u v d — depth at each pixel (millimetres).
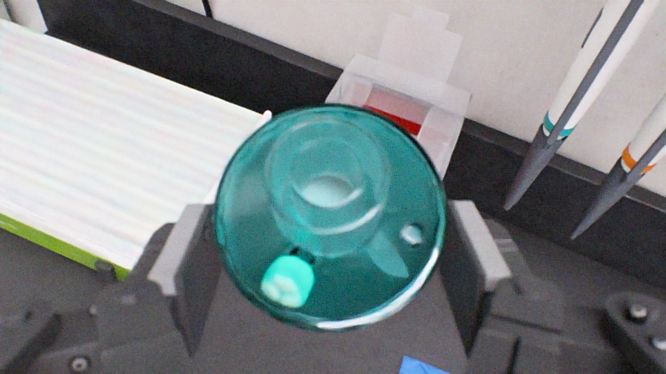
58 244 468
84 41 667
